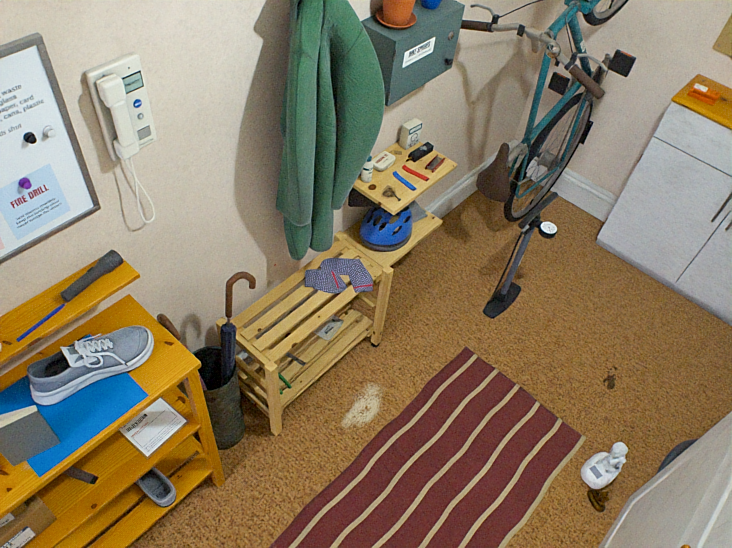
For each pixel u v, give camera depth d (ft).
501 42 8.528
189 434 5.952
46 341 5.179
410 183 7.345
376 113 5.629
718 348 9.267
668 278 9.685
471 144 9.858
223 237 6.239
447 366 8.661
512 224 10.608
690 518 4.692
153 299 5.955
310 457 7.671
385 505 7.351
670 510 5.407
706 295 9.385
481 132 9.887
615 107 9.591
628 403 8.532
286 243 7.255
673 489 5.849
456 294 9.521
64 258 4.807
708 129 8.005
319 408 8.107
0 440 4.236
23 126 3.873
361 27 5.040
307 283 7.243
